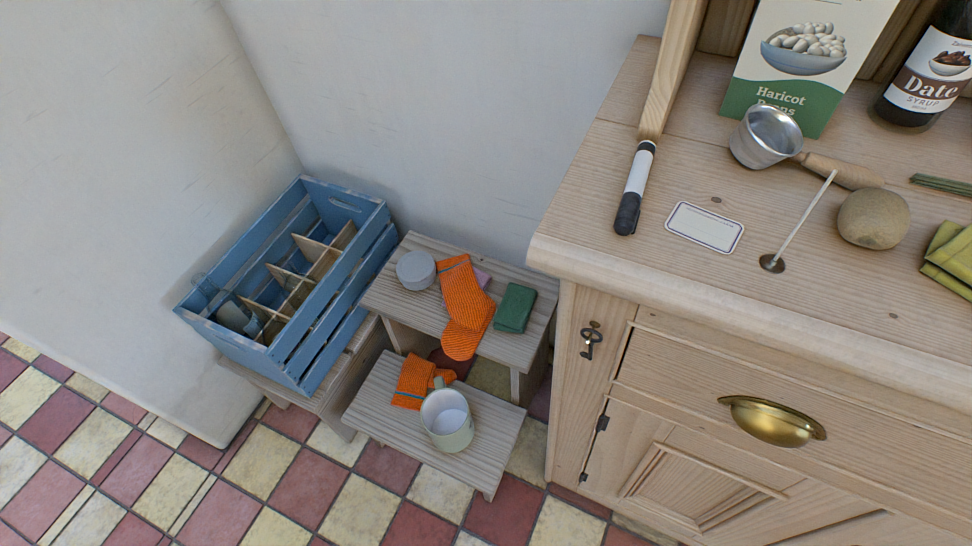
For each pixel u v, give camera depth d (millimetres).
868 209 387
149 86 841
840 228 404
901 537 616
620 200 459
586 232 439
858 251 407
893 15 478
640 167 458
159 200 920
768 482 663
